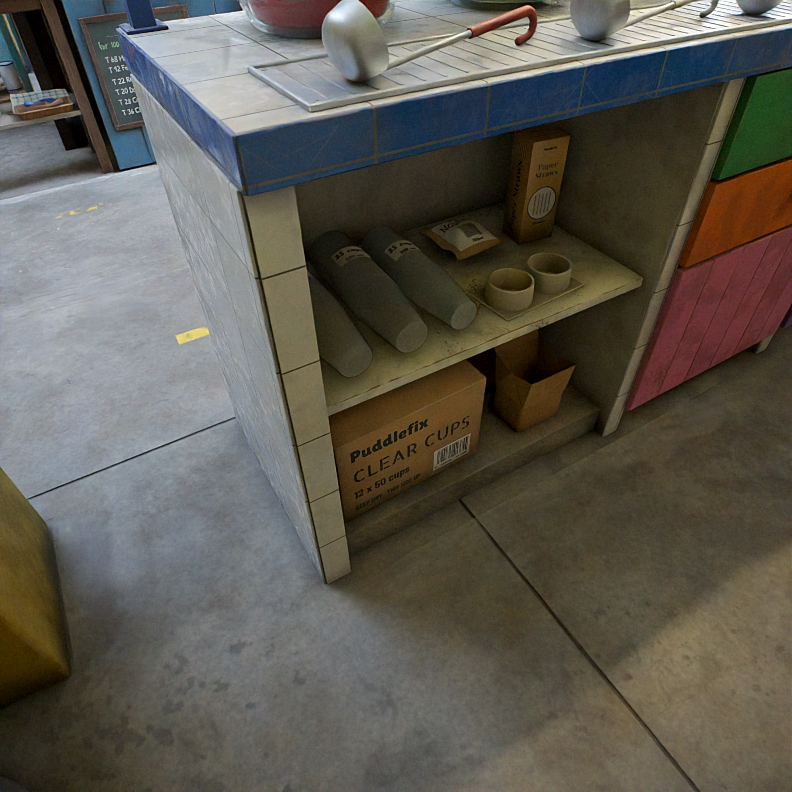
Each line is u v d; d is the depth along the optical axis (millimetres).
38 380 1663
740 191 1049
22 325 1863
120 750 964
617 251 1192
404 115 600
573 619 1121
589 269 1179
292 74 657
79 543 1263
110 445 1473
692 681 1031
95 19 2346
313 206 1153
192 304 1931
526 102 671
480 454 1329
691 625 1107
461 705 1011
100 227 2351
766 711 991
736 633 1093
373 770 940
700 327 1324
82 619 1135
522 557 1222
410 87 603
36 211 2476
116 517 1312
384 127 597
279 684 1042
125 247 2224
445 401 1132
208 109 581
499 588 1172
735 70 829
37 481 1391
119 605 1156
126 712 1009
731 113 919
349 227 1229
